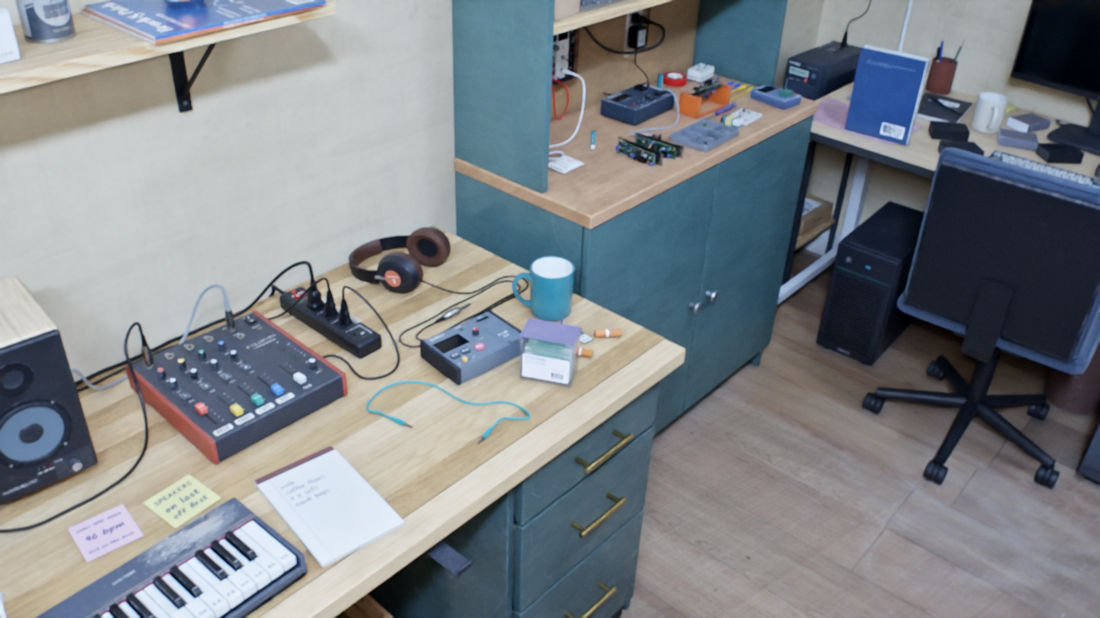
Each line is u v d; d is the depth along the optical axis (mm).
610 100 2275
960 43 2908
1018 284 2137
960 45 2861
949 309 2280
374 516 1303
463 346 1604
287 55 1659
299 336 1673
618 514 1797
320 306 1690
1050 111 2807
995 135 2631
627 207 1933
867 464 2548
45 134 1391
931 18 2938
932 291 2285
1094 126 2618
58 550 1234
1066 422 2731
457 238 2000
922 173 2428
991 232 2118
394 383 1563
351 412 1501
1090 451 2435
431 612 1840
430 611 1842
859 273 2807
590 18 1828
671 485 2453
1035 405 2722
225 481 1358
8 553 1225
